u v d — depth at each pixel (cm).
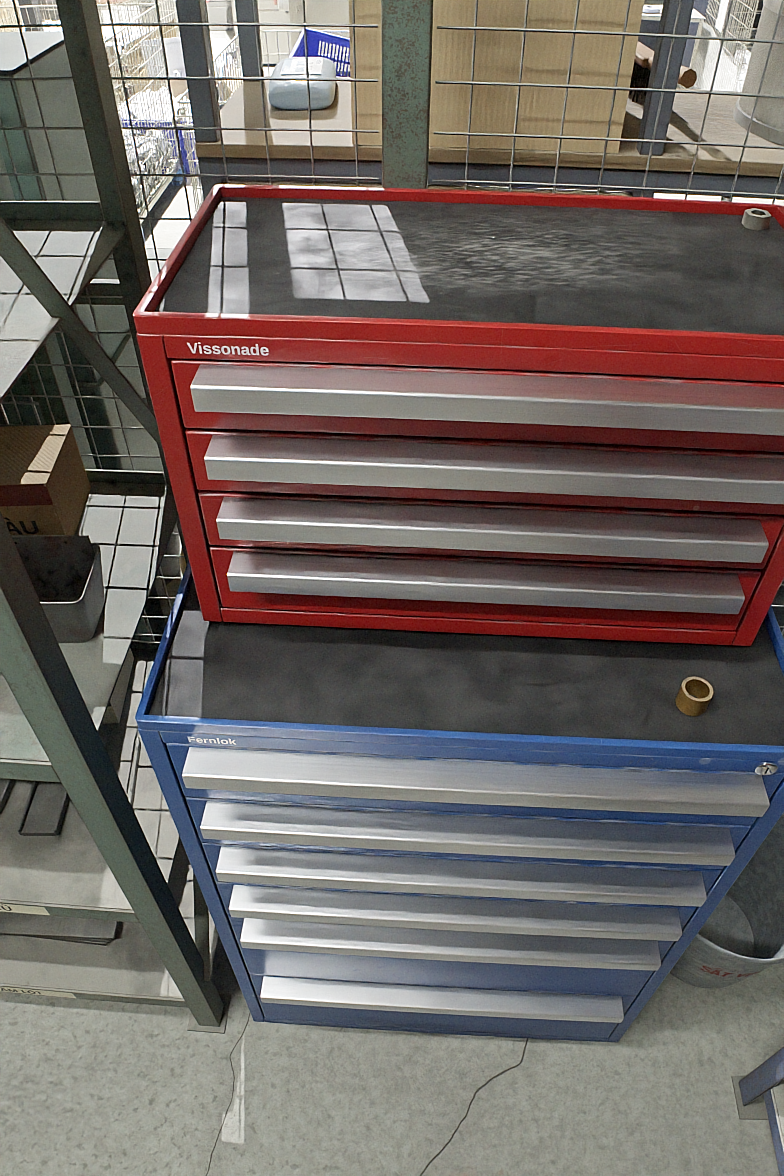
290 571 78.8
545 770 80.6
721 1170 131.7
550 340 62.8
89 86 80.2
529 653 87.2
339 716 81.2
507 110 99.4
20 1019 147.6
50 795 122.6
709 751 77.8
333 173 105.8
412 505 75.2
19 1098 138.3
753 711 82.0
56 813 120.2
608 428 68.2
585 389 63.7
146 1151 133.1
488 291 68.7
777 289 70.0
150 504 113.7
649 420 63.5
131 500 114.3
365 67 96.8
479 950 110.1
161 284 67.5
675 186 104.5
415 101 82.0
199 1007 139.3
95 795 87.5
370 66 96.7
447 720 81.0
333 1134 135.5
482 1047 145.6
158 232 407.5
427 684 84.1
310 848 96.6
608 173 103.9
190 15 93.5
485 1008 126.7
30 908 112.1
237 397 64.1
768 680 84.8
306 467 68.7
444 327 62.5
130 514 112.2
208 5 749.8
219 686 83.7
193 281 69.7
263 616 87.6
